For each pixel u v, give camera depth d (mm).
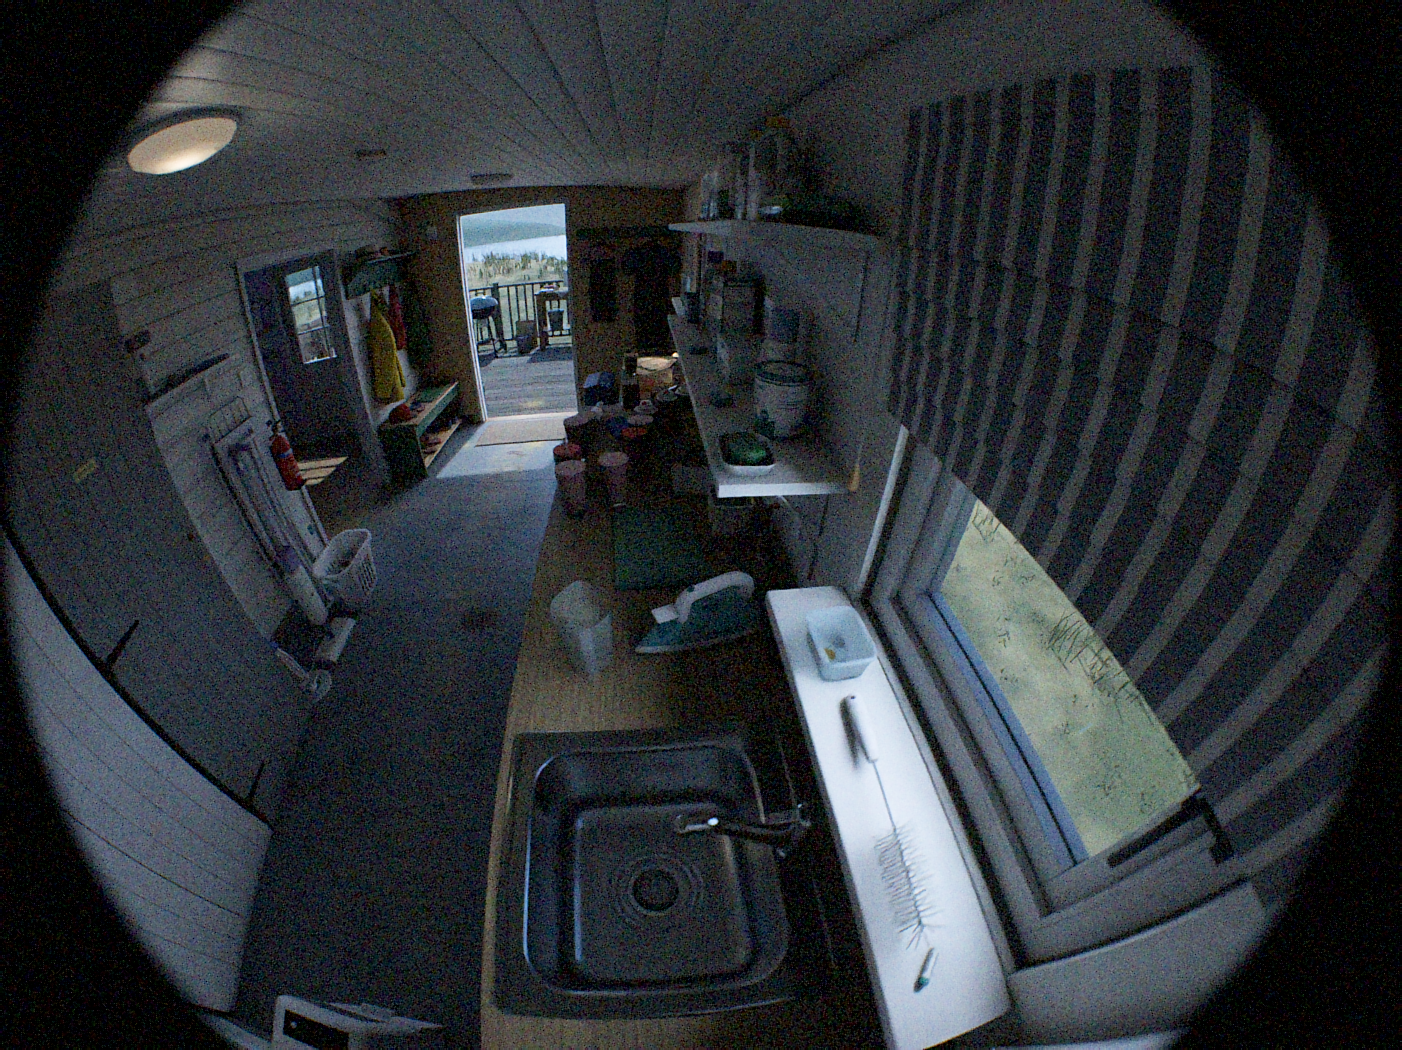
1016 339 313
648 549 1224
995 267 312
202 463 1358
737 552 1241
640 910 720
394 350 2907
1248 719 126
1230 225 104
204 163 526
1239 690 136
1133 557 225
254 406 1696
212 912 634
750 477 740
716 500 1341
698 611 1028
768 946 572
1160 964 129
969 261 344
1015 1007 248
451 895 1132
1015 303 300
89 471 549
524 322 6227
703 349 1318
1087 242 209
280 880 975
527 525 2840
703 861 812
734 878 778
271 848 1061
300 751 1438
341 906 986
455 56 473
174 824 650
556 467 1281
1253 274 102
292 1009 431
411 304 3240
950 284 379
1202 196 114
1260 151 66
